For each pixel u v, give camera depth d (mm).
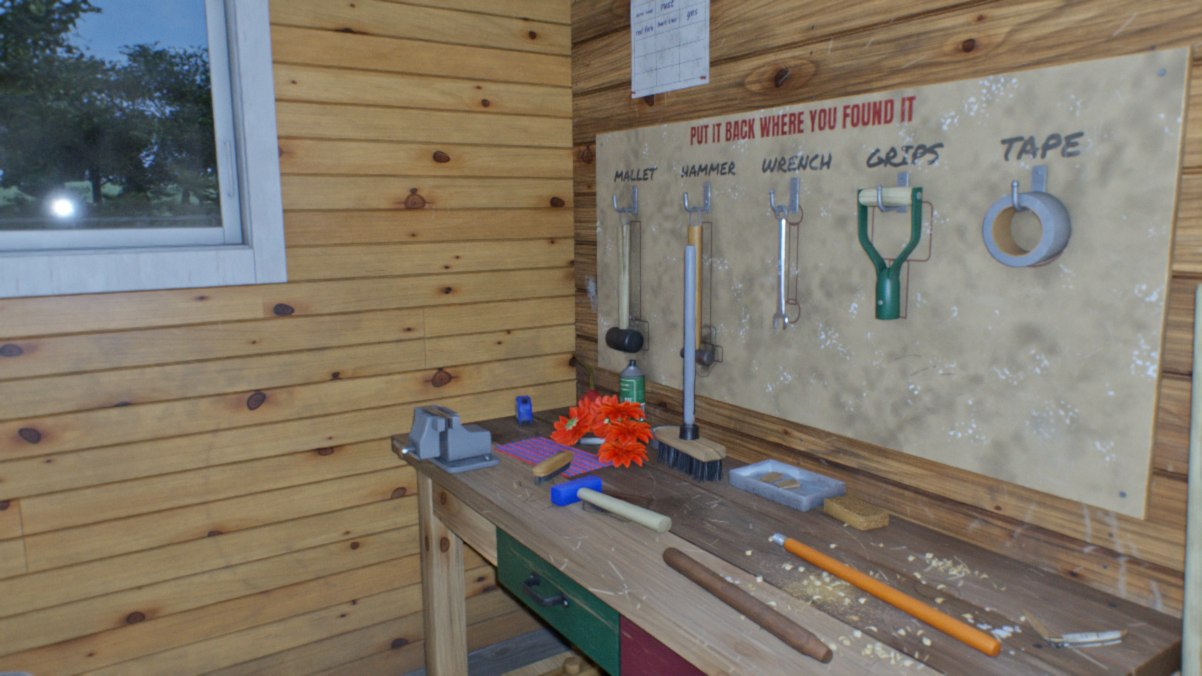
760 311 1763
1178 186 1092
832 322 1599
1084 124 1176
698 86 1890
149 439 1860
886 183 1466
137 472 1851
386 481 2183
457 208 2201
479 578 2377
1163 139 1094
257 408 1978
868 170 1495
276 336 1981
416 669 2304
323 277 2026
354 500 2140
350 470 2124
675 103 1965
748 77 1753
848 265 1554
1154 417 1138
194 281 1851
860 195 1453
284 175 1948
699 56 1874
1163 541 1156
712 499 1627
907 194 1372
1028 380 1280
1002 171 1284
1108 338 1176
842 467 1639
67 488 1780
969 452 1377
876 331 1514
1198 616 1025
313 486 2076
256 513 2007
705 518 1528
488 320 2291
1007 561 1331
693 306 1743
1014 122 1261
